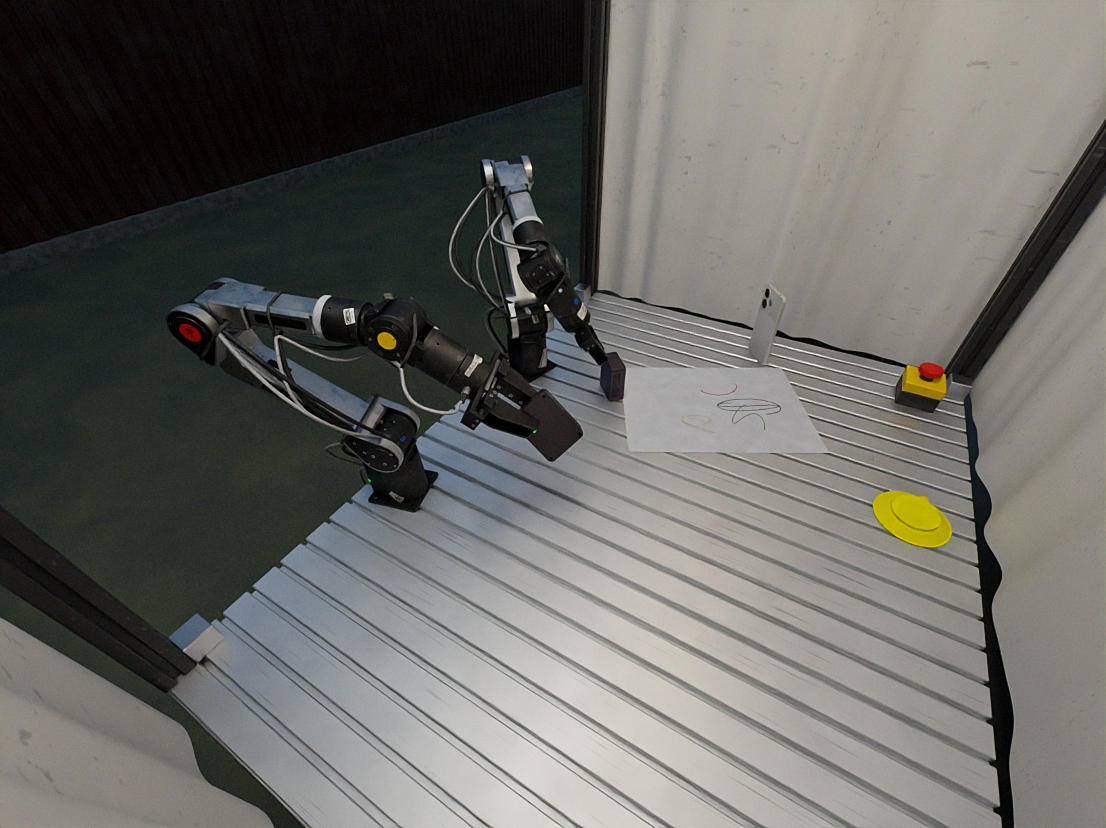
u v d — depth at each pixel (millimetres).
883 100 853
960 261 931
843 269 1052
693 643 631
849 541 749
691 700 580
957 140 837
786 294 1143
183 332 604
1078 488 600
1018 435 761
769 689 593
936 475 840
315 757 553
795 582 693
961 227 904
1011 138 805
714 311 1244
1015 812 495
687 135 1037
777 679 596
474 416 590
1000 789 765
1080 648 501
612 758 538
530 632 645
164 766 376
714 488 829
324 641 653
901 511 762
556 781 523
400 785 523
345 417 651
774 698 580
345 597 688
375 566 724
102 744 316
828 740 547
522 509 800
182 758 516
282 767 537
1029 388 784
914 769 535
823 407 991
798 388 1029
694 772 527
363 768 535
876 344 1102
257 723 570
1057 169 796
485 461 889
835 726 568
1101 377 632
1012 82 768
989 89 785
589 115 1076
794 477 845
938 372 933
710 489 835
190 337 608
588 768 531
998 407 870
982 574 1038
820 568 709
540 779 525
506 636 642
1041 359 781
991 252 900
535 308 1001
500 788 519
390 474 763
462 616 664
